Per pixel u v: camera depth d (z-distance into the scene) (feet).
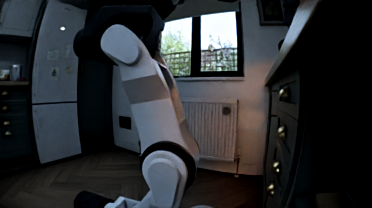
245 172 4.553
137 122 1.208
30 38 3.246
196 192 3.665
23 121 2.857
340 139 0.852
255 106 4.455
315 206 0.780
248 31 4.420
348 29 0.358
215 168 4.949
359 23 0.273
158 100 1.180
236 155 4.474
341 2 0.239
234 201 3.205
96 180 3.606
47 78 3.627
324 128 0.921
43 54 3.343
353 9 0.235
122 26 1.087
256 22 4.296
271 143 2.941
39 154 3.200
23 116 2.857
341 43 0.446
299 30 0.554
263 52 4.284
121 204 1.652
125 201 1.748
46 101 3.637
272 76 2.072
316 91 0.946
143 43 1.201
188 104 4.940
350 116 0.812
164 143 1.142
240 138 4.657
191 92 5.247
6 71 2.519
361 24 0.262
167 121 1.179
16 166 2.345
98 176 3.852
